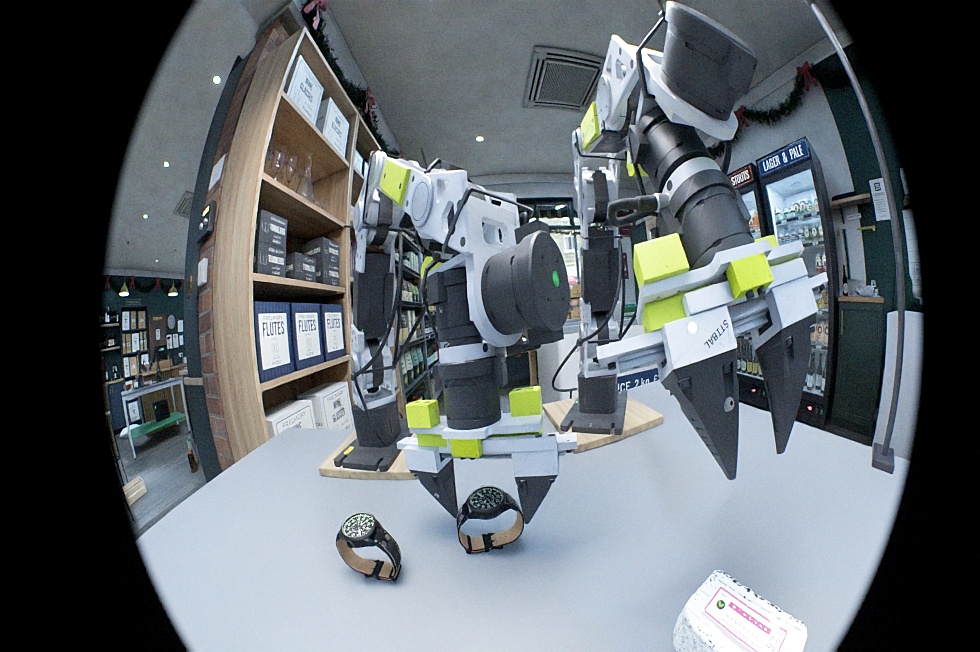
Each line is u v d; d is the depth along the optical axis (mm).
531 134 2934
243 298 475
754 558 104
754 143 1493
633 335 1259
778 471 173
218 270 444
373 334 403
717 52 56
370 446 411
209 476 439
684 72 82
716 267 100
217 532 98
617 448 394
